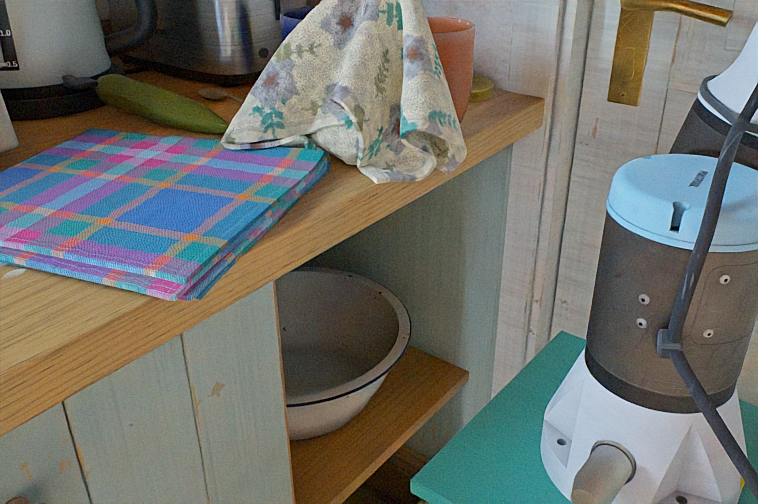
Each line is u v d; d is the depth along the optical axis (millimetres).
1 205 524
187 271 439
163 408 518
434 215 955
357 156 625
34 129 721
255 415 606
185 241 472
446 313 1011
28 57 727
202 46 831
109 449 488
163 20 854
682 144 476
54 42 735
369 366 1014
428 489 463
